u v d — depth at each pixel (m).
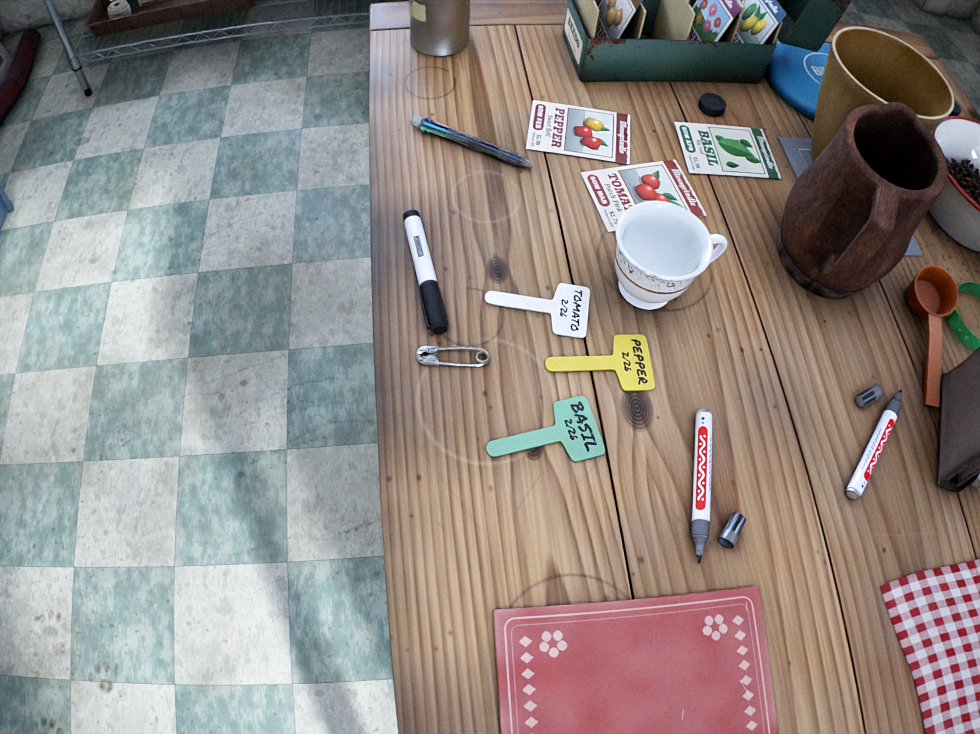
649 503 0.553
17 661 1.093
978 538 0.546
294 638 1.175
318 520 1.281
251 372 1.418
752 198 0.718
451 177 0.705
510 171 0.713
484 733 0.464
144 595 1.186
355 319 1.491
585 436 0.575
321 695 1.130
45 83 1.861
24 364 1.394
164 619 1.169
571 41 0.794
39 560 1.193
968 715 0.467
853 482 0.555
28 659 1.098
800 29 0.734
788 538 0.543
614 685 0.480
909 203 0.512
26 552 1.198
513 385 0.597
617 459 0.570
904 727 0.466
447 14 0.747
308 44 1.939
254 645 1.162
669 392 0.601
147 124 1.762
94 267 1.526
